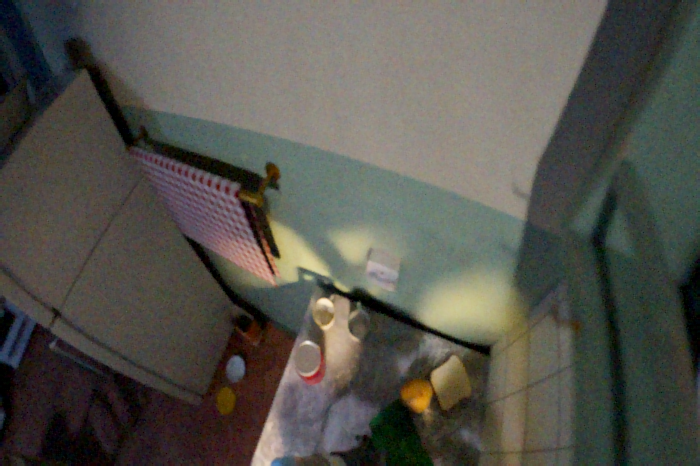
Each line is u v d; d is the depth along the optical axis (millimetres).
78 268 560
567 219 186
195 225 734
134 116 629
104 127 576
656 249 88
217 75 417
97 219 611
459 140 336
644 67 162
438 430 603
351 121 388
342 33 299
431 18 250
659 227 133
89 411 1209
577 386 131
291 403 640
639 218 104
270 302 1293
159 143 674
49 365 1298
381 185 454
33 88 931
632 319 136
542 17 198
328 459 372
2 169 284
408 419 608
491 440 526
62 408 1165
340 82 349
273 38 335
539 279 440
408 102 331
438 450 578
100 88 601
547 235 369
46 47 559
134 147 599
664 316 75
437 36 260
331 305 734
